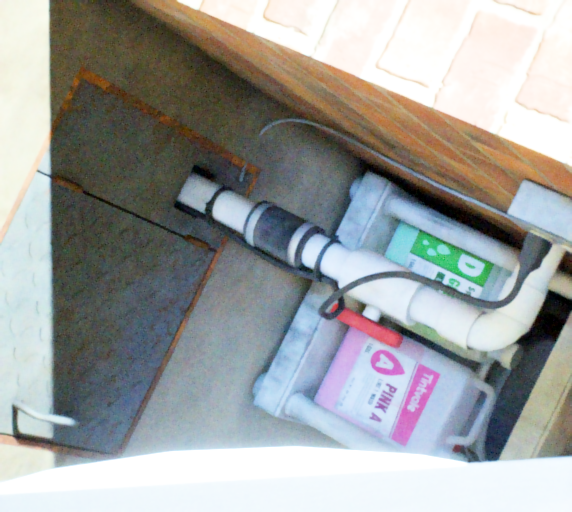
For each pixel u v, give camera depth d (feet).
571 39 4.721
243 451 0.233
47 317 6.670
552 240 5.520
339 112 6.492
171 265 7.298
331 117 6.884
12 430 6.793
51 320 6.703
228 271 7.733
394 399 8.319
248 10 5.280
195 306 7.611
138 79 6.516
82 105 6.288
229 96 7.119
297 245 6.784
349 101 5.895
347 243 8.323
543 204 5.460
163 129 6.808
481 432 8.731
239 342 8.110
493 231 8.856
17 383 6.685
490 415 8.675
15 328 6.519
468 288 8.265
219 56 6.655
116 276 6.968
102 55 6.260
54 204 6.393
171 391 7.749
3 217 6.162
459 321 6.381
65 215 6.488
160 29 6.501
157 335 7.443
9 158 6.050
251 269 7.910
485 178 6.223
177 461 0.225
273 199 7.809
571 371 7.611
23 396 6.758
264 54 5.744
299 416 8.295
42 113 6.103
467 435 8.874
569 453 8.030
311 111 7.073
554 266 6.326
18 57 5.861
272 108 7.460
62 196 6.421
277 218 6.875
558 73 4.716
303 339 8.315
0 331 6.445
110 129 6.501
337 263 6.707
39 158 6.200
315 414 8.235
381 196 8.294
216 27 5.647
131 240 6.950
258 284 8.029
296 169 7.875
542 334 8.943
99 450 7.434
